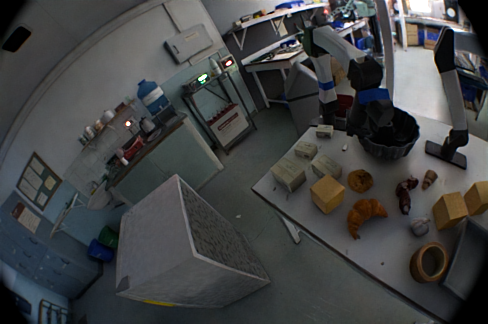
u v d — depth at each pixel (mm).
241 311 860
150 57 1555
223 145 2270
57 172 1262
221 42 1954
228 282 650
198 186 1982
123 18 1159
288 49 1807
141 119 1620
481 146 179
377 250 297
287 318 719
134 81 1561
